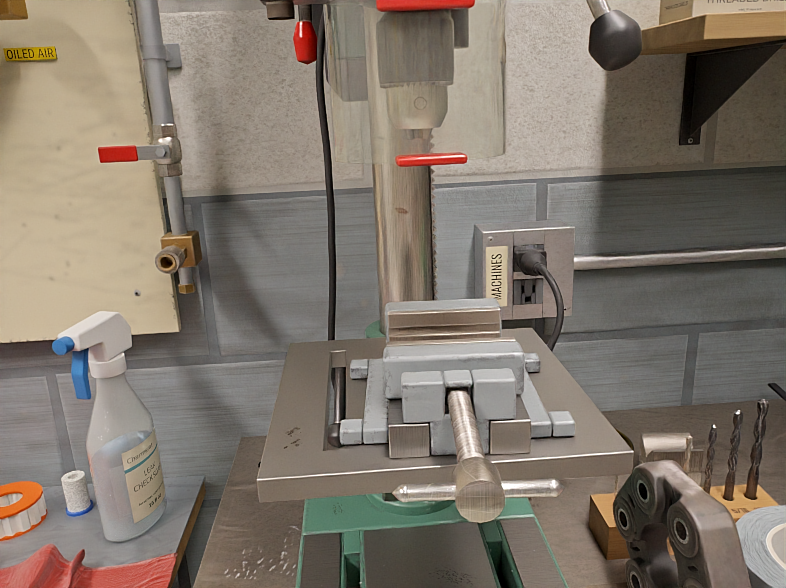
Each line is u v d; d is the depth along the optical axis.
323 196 0.744
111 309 0.733
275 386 0.807
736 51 0.646
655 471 0.476
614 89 0.730
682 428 0.783
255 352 0.792
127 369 0.789
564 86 0.726
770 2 0.584
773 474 0.683
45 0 0.638
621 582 0.543
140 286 0.727
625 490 0.514
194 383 0.798
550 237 0.718
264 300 0.774
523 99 0.727
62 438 0.810
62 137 0.676
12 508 0.719
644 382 0.840
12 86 0.659
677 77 0.731
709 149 0.758
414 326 0.439
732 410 0.821
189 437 0.819
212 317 0.777
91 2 0.641
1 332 0.732
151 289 0.729
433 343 0.381
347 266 0.768
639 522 0.497
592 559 0.571
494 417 0.341
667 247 0.788
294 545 0.607
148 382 0.794
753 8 0.584
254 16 0.684
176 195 0.680
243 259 0.758
